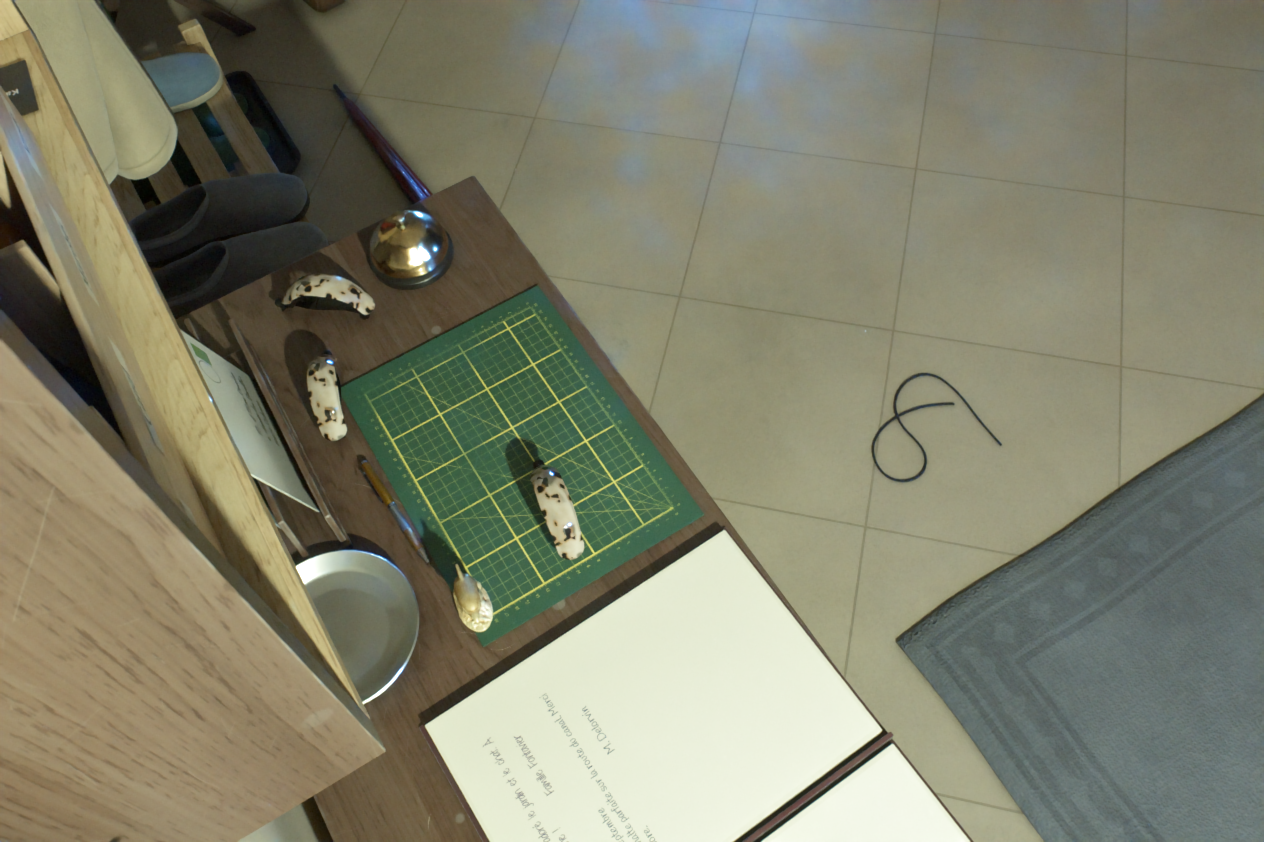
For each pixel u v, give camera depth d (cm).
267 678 42.0
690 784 84.3
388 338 108.6
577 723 87.1
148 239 169.4
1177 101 227.7
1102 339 199.1
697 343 203.3
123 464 29.7
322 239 164.9
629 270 212.8
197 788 45.6
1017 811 159.0
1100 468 186.0
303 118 238.6
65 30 102.1
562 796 84.4
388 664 90.7
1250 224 210.6
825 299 206.8
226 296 112.3
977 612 173.3
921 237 213.1
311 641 55.0
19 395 25.6
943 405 193.9
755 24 246.2
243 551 57.8
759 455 190.7
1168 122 224.9
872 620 174.6
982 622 172.5
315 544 96.5
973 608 173.7
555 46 245.9
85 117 105.8
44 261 65.7
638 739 86.3
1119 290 204.4
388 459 101.3
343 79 244.1
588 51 244.6
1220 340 197.7
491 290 110.9
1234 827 155.6
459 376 105.5
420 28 251.4
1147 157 220.4
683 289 209.8
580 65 242.4
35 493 28.2
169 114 121.4
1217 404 191.1
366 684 89.9
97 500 29.6
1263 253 206.9
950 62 236.9
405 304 110.6
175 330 65.4
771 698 87.3
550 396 103.8
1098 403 192.4
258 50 250.4
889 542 181.2
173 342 64.9
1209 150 220.5
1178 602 172.6
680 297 208.8
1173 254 207.9
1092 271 206.9
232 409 94.7
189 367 64.0
